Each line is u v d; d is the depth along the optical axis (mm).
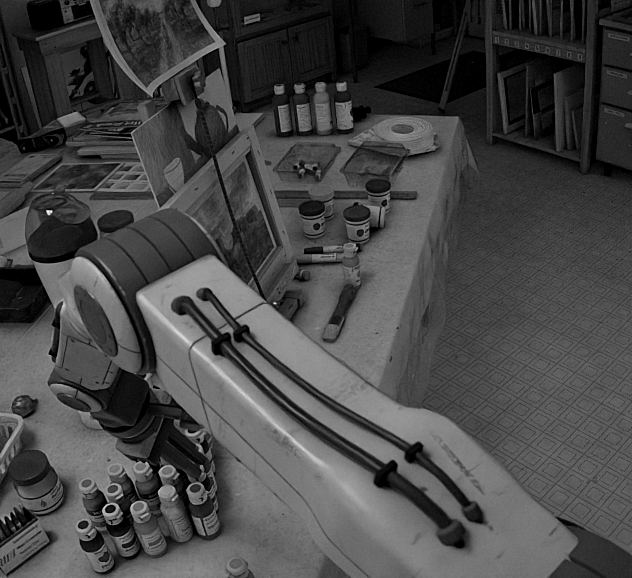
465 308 2650
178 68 1132
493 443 2081
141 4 1068
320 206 1695
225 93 1300
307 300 1509
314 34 4670
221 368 391
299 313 1473
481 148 3828
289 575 956
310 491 361
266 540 1011
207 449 1091
